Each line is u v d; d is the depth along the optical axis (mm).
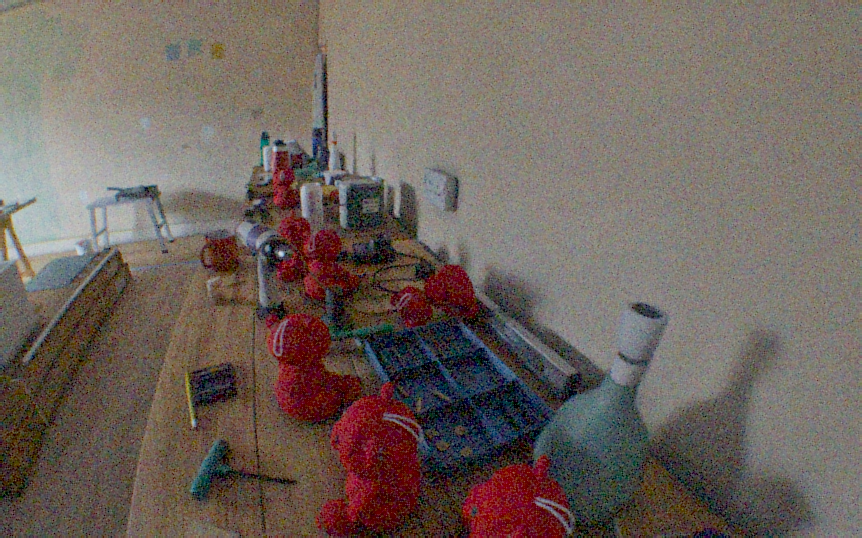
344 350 634
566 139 570
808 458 267
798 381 286
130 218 2929
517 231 727
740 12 282
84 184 2609
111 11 2142
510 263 763
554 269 640
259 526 328
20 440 850
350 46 1872
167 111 2737
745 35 286
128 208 2888
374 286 859
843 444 233
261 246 600
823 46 215
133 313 1933
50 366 1198
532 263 696
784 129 277
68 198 2574
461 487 402
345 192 1180
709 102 347
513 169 712
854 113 207
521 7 606
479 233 864
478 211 856
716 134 348
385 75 1363
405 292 693
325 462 419
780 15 244
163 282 2333
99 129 2506
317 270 752
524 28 611
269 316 450
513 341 643
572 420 353
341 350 634
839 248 244
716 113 342
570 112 551
